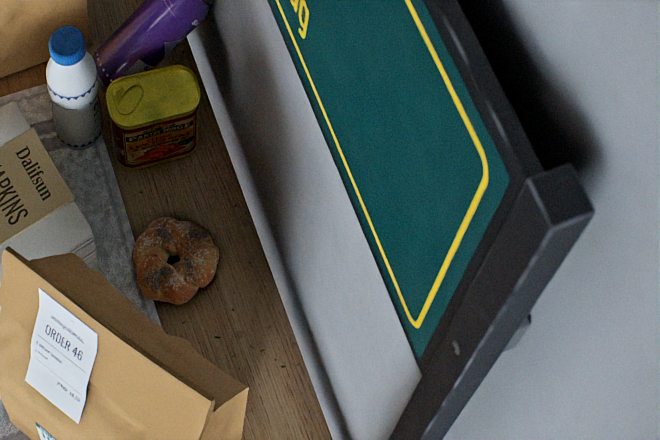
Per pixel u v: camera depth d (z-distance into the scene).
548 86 0.454
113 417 0.765
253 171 1.074
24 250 0.896
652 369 0.428
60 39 0.940
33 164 0.936
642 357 0.433
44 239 0.904
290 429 0.949
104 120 1.077
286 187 0.957
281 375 0.973
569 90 0.438
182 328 0.980
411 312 0.599
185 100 1.007
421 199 0.539
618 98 0.403
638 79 0.387
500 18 0.480
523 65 0.471
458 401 0.583
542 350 0.526
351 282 0.830
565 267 0.481
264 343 0.985
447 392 0.562
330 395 0.996
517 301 0.463
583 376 0.490
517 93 0.483
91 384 0.764
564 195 0.410
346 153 0.642
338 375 0.947
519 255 0.435
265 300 1.007
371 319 0.803
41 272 0.728
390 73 0.536
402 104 0.531
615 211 0.426
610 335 0.455
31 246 0.898
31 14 1.038
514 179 0.432
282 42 0.847
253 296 1.007
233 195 1.057
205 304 0.996
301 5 0.654
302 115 0.845
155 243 0.983
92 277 0.829
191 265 0.980
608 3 0.393
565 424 0.521
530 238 0.421
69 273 0.804
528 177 0.423
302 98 0.832
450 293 0.533
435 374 0.574
